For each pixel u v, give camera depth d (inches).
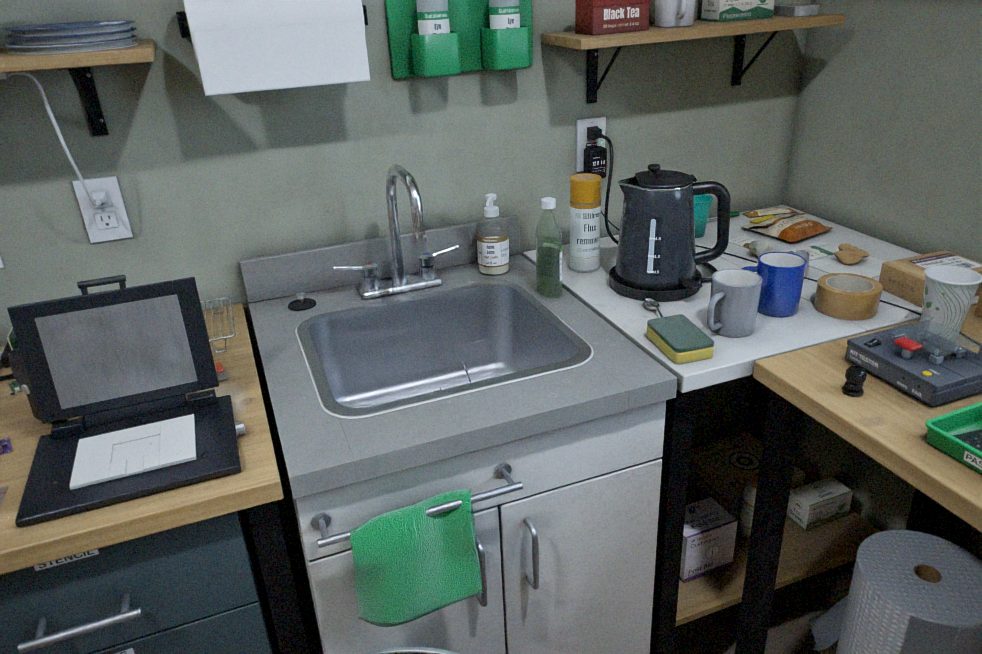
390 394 59.11
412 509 40.65
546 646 52.28
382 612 40.95
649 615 55.18
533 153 63.94
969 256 58.53
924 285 47.98
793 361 46.68
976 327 49.70
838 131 68.00
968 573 51.16
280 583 42.13
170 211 55.10
